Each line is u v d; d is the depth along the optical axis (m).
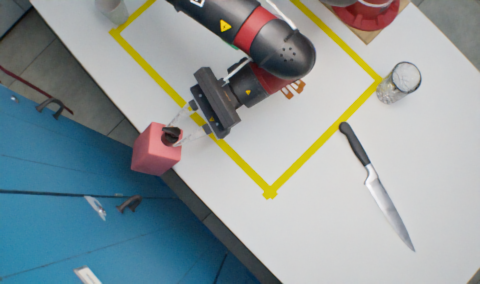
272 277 1.789
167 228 1.074
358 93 1.079
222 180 1.044
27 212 0.457
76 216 0.593
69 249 0.483
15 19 1.860
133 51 1.097
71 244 0.500
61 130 0.911
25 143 0.631
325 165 1.050
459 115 1.070
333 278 1.006
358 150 1.038
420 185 1.041
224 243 1.813
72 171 0.751
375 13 1.052
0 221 0.383
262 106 1.073
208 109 0.840
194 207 1.837
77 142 0.962
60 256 0.446
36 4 1.124
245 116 1.069
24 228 0.420
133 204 0.909
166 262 0.808
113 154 1.250
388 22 1.085
